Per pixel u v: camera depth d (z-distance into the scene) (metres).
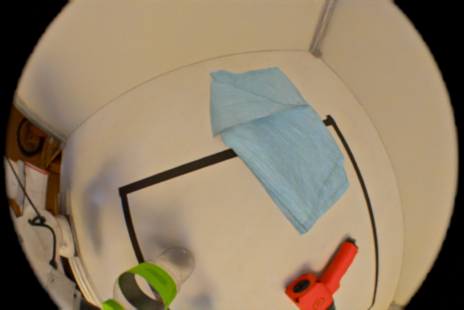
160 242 0.234
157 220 0.248
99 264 0.195
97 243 0.216
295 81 0.366
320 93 0.354
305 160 0.278
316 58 0.429
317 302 0.131
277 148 0.270
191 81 0.366
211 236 0.241
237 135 0.260
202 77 0.370
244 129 0.262
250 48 0.402
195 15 0.236
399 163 0.238
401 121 0.197
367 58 0.225
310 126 0.305
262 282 0.207
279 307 0.179
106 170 0.282
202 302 0.189
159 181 0.274
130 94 0.365
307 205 0.226
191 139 0.304
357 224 0.231
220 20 0.273
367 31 0.150
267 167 0.240
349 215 0.241
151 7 0.160
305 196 0.234
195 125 0.315
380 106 0.267
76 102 0.259
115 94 0.352
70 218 0.218
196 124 0.316
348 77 0.352
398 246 0.173
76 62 0.152
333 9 0.196
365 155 0.288
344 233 0.228
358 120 0.327
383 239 0.202
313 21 0.292
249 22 0.298
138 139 0.308
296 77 0.373
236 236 0.241
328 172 0.271
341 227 0.234
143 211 0.253
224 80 0.314
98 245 0.215
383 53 0.150
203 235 0.241
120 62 0.264
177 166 0.284
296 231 0.240
